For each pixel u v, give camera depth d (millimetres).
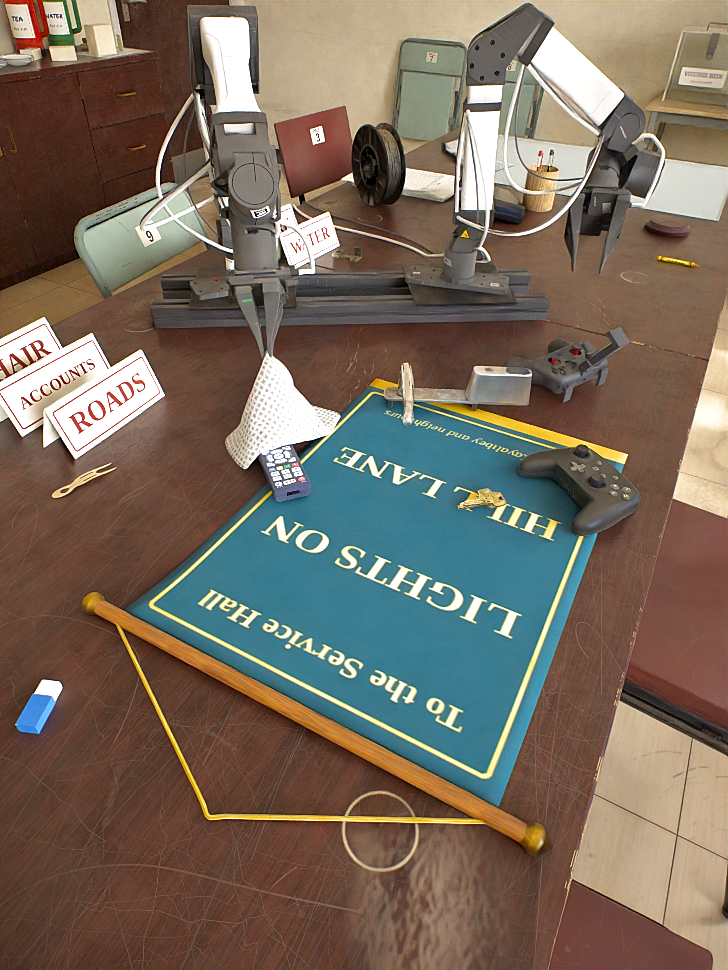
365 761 579
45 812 539
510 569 759
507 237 1620
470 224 1139
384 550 778
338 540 789
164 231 1717
